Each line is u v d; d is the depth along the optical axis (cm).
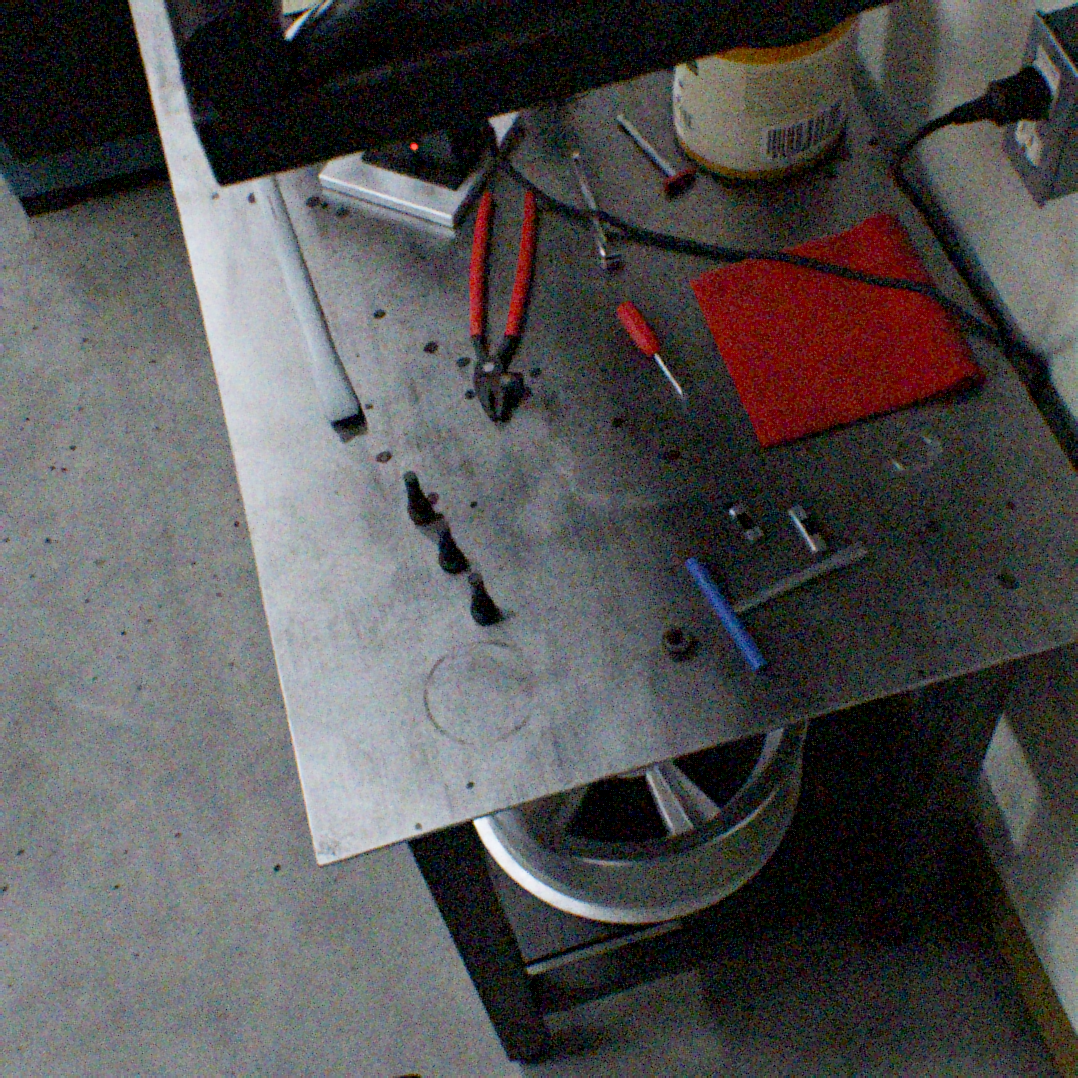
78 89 233.5
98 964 186.6
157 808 196.7
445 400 119.3
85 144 241.8
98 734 203.1
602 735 102.8
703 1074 173.6
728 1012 176.9
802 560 108.7
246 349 123.7
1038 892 156.9
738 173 127.6
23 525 222.2
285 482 116.4
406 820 100.8
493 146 129.4
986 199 120.2
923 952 178.7
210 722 202.5
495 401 118.5
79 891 191.8
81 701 205.9
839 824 166.7
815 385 116.1
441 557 110.3
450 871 120.5
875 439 113.7
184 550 217.5
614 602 108.2
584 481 114.0
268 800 195.8
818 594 107.2
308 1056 178.5
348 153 51.6
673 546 110.3
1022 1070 171.3
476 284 123.7
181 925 188.2
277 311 125.6
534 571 110.2
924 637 104.7
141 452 227.5
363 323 124.2
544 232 127.8
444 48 49.8
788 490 112.0
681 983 179.0
